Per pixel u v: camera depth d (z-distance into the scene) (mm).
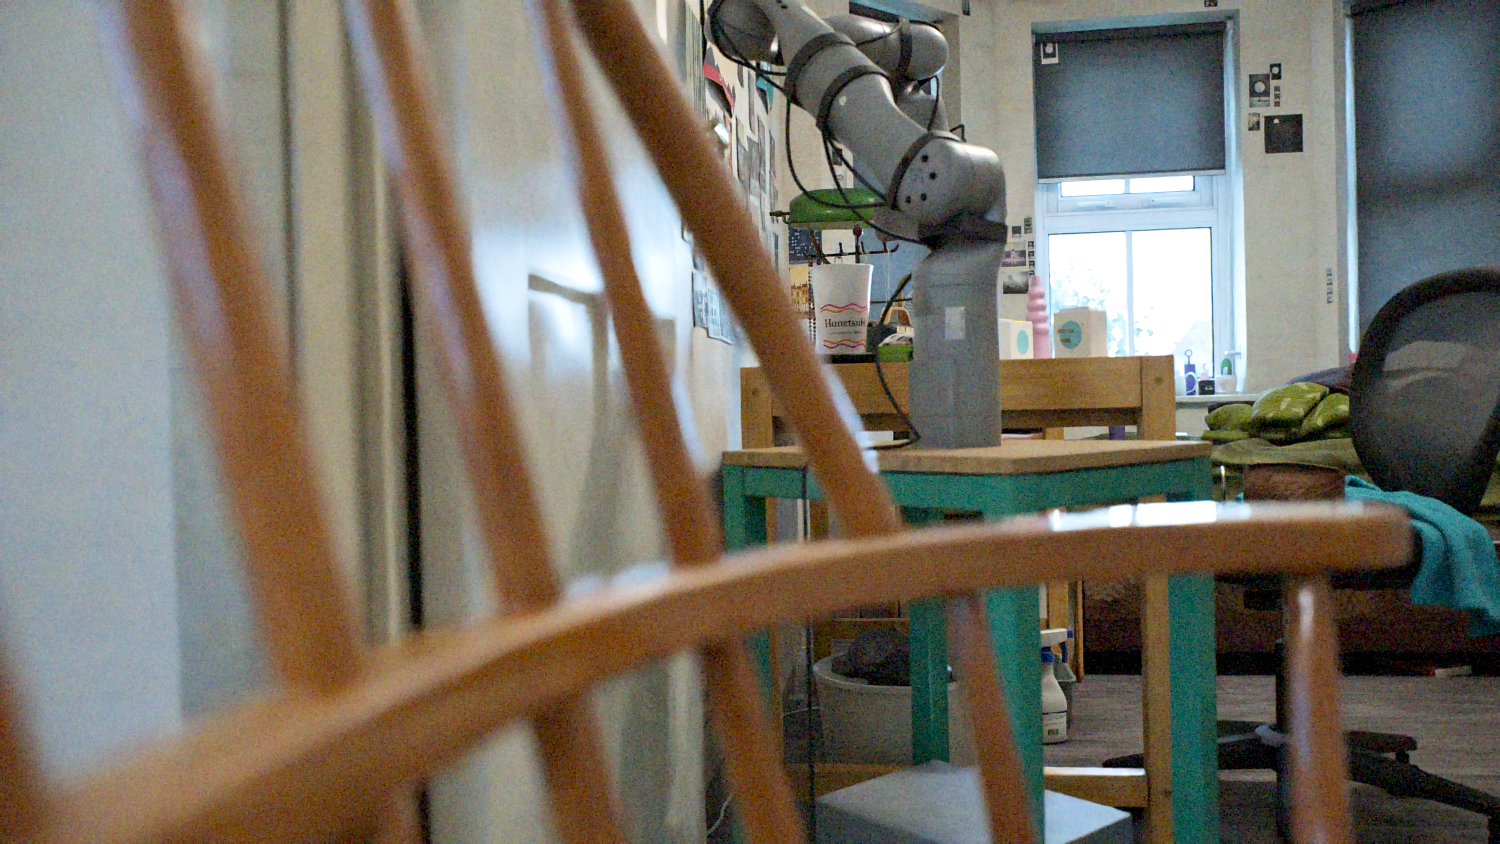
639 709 1148
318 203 635
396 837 190
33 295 638
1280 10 4403
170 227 192
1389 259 4309
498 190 783
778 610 333
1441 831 1854
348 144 671
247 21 604
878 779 1399
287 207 615
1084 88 4618
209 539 609
